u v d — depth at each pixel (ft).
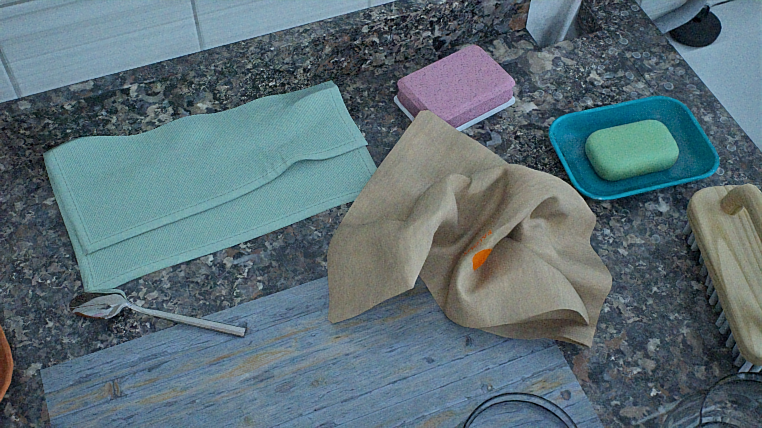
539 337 2.180
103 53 2.389
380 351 2.190
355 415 2.092
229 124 2.598
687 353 2.202
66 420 2.075
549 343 2.209
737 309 2.117
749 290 2.148
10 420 2.075
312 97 2.606
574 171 2.502
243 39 2.535
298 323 2.232
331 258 2.306
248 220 2.409
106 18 2.308
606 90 2.714
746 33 3.156
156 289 2.285
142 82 2.439
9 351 2.091
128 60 2.438
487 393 2.130
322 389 2.129
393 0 2.638
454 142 2.496
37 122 2.405
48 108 2.383
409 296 2.282
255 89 2.618
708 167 2.475
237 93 2.603
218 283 2.298
